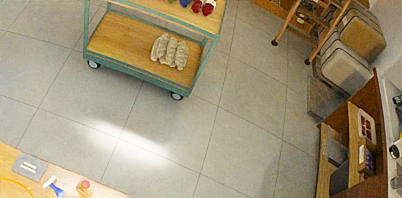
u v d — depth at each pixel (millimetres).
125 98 2280
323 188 1977
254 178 2106
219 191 2082
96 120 2230
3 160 1182
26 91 2304
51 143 2184
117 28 2233
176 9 1616
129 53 2161
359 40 1817
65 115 2243
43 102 2275
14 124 2228
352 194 1504
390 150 1188
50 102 2274
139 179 2108
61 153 2163
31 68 2363
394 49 1598
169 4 1627
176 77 2104
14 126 2223
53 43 2434
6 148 1196
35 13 2542
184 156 2153
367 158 1596
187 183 2099
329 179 1997
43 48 2420
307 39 2199
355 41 1856
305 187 2085
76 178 1160
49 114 2246
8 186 1155
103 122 2225
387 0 1626
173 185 2096
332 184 1930
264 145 2180
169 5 1625
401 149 1168
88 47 2176
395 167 1172
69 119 2234
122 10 2549
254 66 2394
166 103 2270
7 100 2284
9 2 2595
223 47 2444
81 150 2168
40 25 2496
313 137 2207
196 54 2169
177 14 1603
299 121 2247
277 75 2376
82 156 2156
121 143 2180
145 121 2227
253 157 2152
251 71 2376
